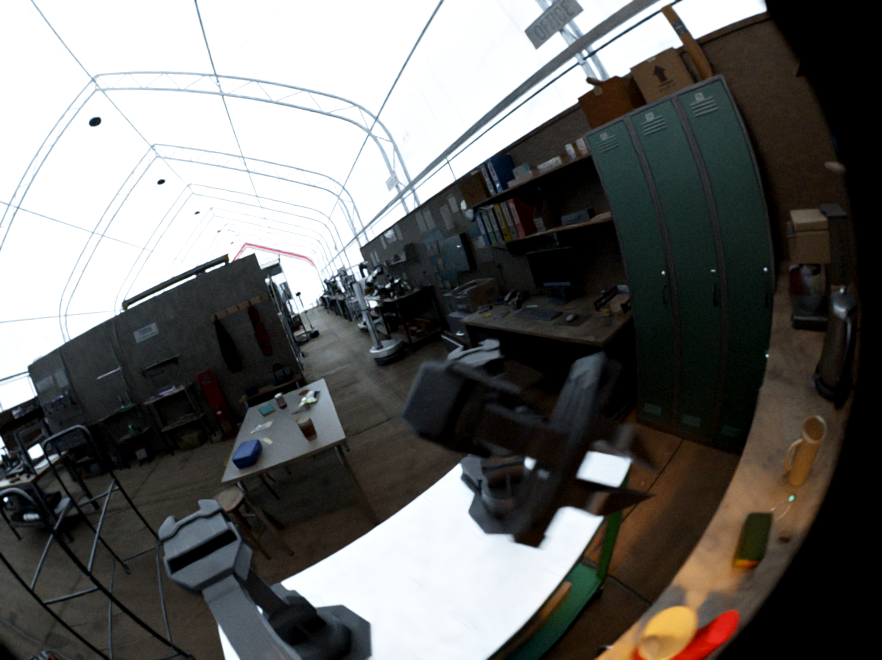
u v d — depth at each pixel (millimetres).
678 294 956
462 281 3921
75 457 3215
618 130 965
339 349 6993
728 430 662
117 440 3627
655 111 725
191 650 686
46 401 3232
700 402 871
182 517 2083
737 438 592
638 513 824
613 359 1643
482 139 2961
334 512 1847
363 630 364
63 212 5005
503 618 305
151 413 3591
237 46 3372
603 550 550
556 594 553
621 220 1177
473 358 490
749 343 562
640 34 847
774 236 456
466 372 204
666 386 1109
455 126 3274
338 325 10743
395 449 2420
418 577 479
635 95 855
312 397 2174
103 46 2659
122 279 9953
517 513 179
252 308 4096
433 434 198
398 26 2739
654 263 1058
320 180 8810
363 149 6024
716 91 379
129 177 6897
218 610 157
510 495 530
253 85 4444
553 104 1908
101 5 1712
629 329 1700
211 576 191
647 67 664
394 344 4712
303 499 2091
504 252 2890
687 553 430
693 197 728
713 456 720
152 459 3663
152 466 3396
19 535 1248
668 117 677
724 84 321
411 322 5590
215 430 4045
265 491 2325
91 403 3515
